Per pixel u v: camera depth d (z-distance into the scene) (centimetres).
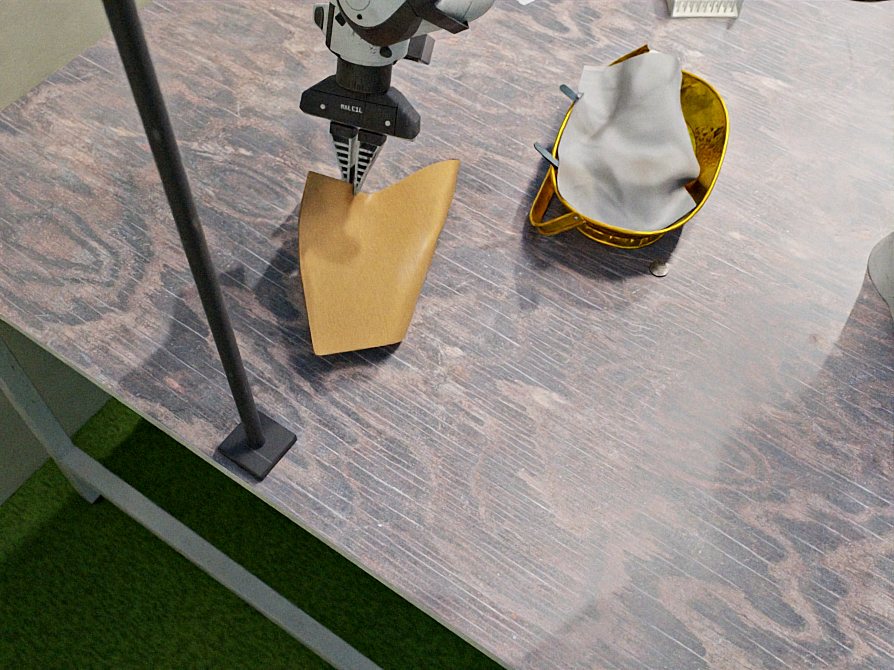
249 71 132.3
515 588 92.3
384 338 104.0
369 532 95.1
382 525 95.5
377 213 111.8
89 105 127.8
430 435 101.3
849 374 106.9
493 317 110.1
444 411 103.0
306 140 125.2
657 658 88.9
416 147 125.0
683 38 138.6
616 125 119.1
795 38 139.2
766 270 114.9
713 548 95.0
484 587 92.2
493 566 93.4
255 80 131.3
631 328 109.7
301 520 95.6
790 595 92.6
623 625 90.5
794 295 112.9
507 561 93.8
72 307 109.4
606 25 139.8
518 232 117.3
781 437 102.2
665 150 117.3
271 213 118.0
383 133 105.1
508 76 133.1
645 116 116.6
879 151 126.7
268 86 130.7
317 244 105.6
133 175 121.0
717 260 115.6
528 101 130.4
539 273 113.8
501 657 88.6
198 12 139.1
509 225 117.9
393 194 113.2
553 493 97.9
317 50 135.1
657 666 88.5
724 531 96.1
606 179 115.4
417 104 129.5
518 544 94.8
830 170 124.5
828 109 131.0
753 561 94.4
